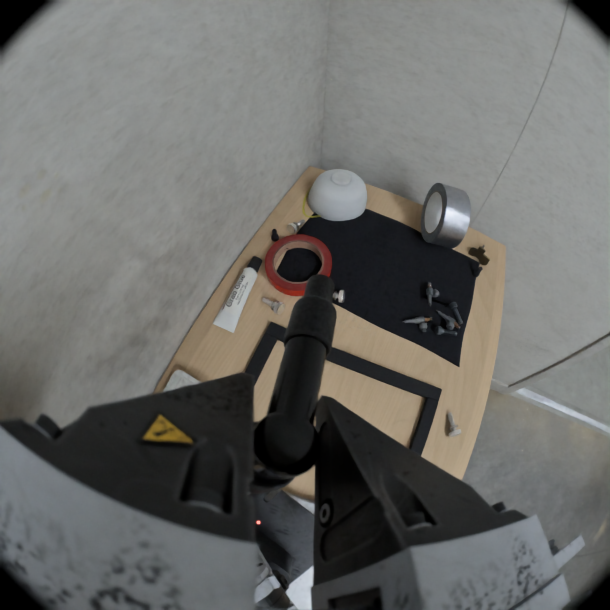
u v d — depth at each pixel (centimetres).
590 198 35.8
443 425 37.2
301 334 9.3
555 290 60.8
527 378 101.4
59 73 8.7
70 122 12.5
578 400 117.6
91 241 20.4
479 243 52.5
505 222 55.6
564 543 74.1
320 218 53.3
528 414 117.3
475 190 53.6
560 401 118.7
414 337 43.3
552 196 42.5
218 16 17.4
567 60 17.8
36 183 12.4
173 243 32.2
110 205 20.8
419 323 43.8
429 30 28.8
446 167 53.0
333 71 44.6
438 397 38.3
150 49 14.5
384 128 52.1
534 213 48.7
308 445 7.1
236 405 6.6
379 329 43.9
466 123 42.0
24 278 14.3
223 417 5.8
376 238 51.6
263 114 36.0
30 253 14.3
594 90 18.2
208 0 14.7
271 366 41.1
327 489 6.6
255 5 19.8
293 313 10.2
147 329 33.4
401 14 28.1
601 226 38.0
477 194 54.2
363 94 47.0
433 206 50.4
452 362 41.5
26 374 16.1
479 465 107.8
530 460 105.6
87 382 24.9
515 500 96.5
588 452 100.9
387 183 64.6
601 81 15.4
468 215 42.1
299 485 33.8
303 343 9.1
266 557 22.0
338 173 50.6
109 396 29.3
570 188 38.0
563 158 34.3
